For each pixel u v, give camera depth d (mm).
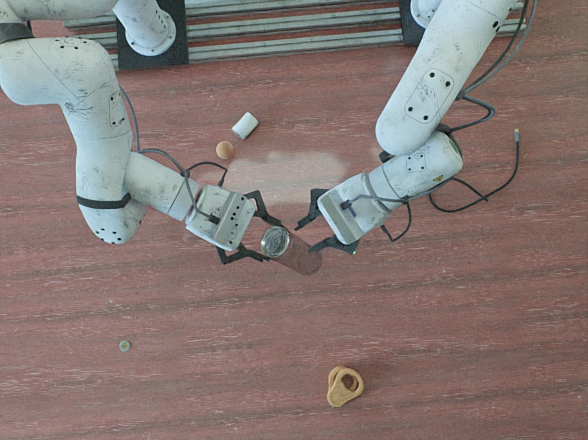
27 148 1061
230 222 700
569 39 1084
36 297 1022
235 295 1020
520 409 989
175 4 1061
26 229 1040
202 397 996
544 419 986
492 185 1045
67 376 1002
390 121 567
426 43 539
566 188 1043
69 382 1001
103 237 712
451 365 1000
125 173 673
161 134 1063
